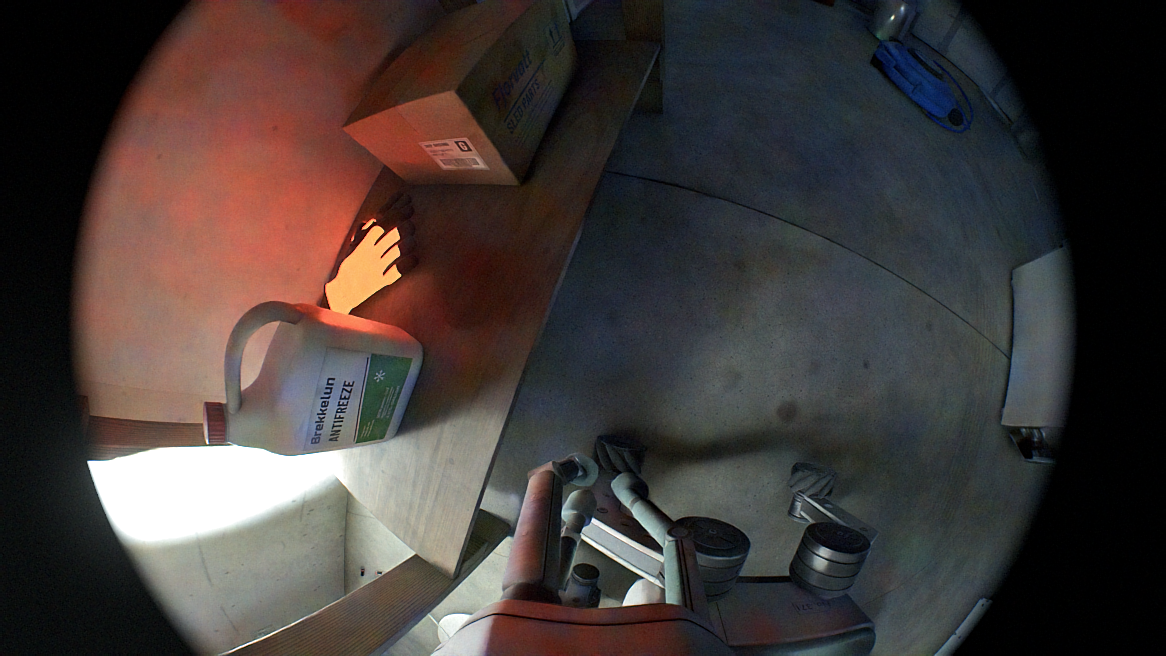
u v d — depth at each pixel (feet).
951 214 1.196
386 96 0.916
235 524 0.895
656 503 1.631
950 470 0.871
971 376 0.947
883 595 0.790
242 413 0.531
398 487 1.234
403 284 1.451
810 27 1.990
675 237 1.939
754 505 1.458
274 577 1.112
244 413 0.537
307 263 1.506
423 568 1.060
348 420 0.939
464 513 1.125
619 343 1.897
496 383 1.206
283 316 0.650
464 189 1.476
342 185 1.557
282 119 0.902
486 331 1.263
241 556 0.841
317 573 1.682
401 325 1.400
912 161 1.413
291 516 1.499
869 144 1.601
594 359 1.916
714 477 1.576
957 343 1.079
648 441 1.731
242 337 0.516
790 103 1.890
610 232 2.061
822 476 1.175
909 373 1.258
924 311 1.272
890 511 1.063
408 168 1.386
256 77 0.582
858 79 1.695
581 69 1.500
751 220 1.822
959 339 1.072
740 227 1.835
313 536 1.727
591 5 2.972
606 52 1.498
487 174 1.325
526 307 1.238
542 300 1.226
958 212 1.150
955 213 1.170
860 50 1.714
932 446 1.032
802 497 1.208
